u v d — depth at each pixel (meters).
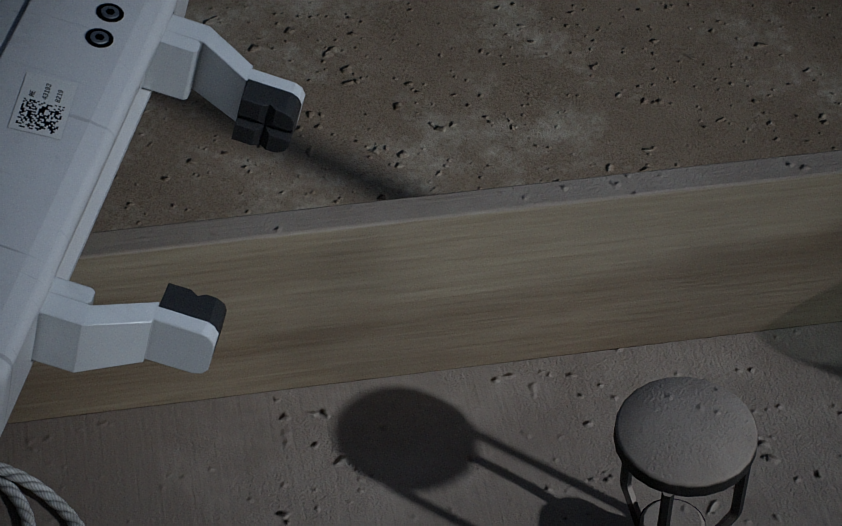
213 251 1.065
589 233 1.107
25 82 0.608
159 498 1.101
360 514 1.097
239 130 0.650
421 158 2.609
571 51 2.757
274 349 1.127
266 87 0.646
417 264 1.100
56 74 0.614
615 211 1.099
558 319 1.153
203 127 2.636
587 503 1.107
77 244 0.614
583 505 1.106
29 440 1.124
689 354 1.180
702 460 0.978
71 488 1.103
